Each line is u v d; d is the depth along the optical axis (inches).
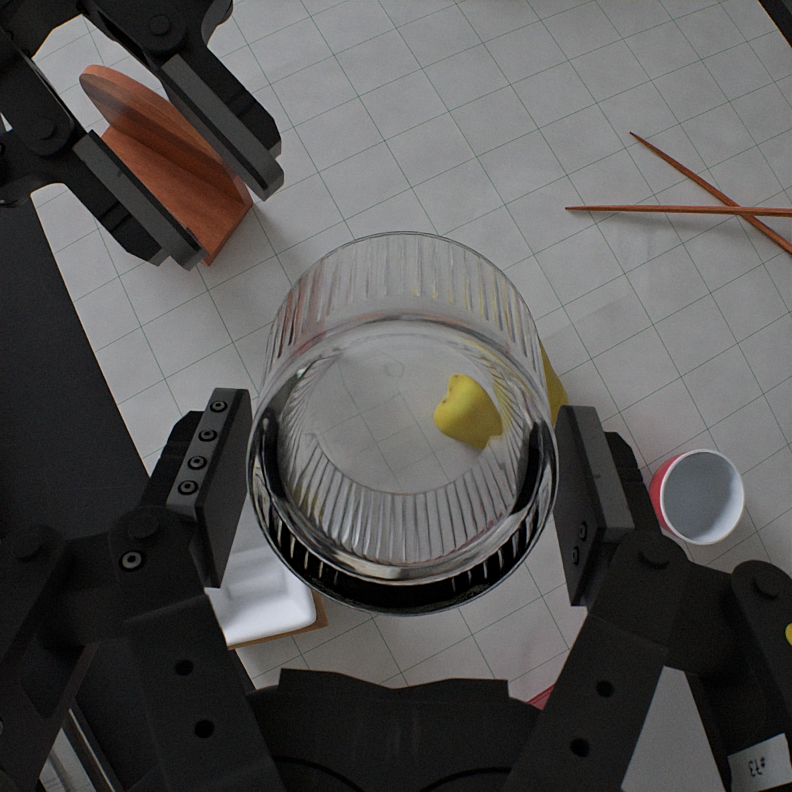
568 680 3.10
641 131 21.47
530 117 21.47
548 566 19.98
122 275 20.83
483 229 21.05
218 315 20.71
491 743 3.07
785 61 21.89
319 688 3.34
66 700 3.95
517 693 19.58
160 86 21.54
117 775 19.23
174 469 4.82
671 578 3.86
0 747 3.20
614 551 4.30
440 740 3.08
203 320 20.69
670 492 19.93
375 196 21.14
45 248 20.96
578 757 2.78
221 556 4.84
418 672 19.63
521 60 21.70
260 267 20.88
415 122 21.42
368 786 2.88
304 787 2.87
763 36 21.99
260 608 18.80
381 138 21.35
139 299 20.75
